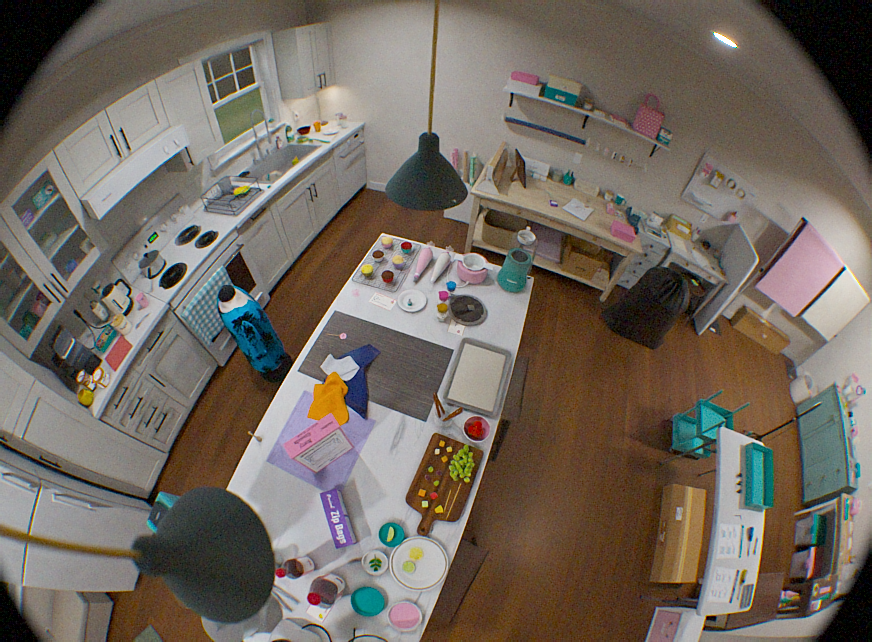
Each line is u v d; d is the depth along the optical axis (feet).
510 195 8.182
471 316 5.157
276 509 3.565
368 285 5.405
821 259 4.681
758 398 7.944
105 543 3.516
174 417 6.252
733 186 5.958
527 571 5.693
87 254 3.575
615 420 7.528
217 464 6.472
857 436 3.813
